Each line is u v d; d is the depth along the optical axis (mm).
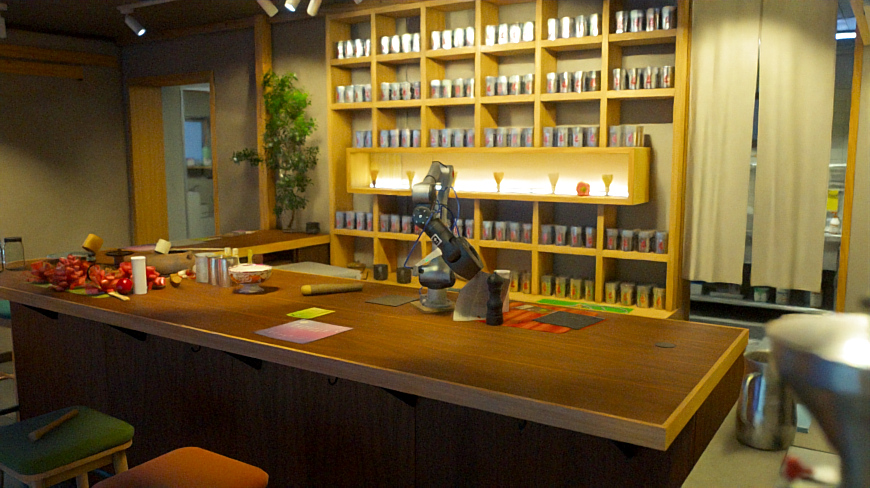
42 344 3151
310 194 4613
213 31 4917
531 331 2122
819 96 3037
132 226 5720
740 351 2040
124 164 5656
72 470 1995
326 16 4325
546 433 1807
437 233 2220
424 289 2757
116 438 2048
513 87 3704
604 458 1727
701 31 3265
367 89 4228
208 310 2401
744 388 1456
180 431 2657
